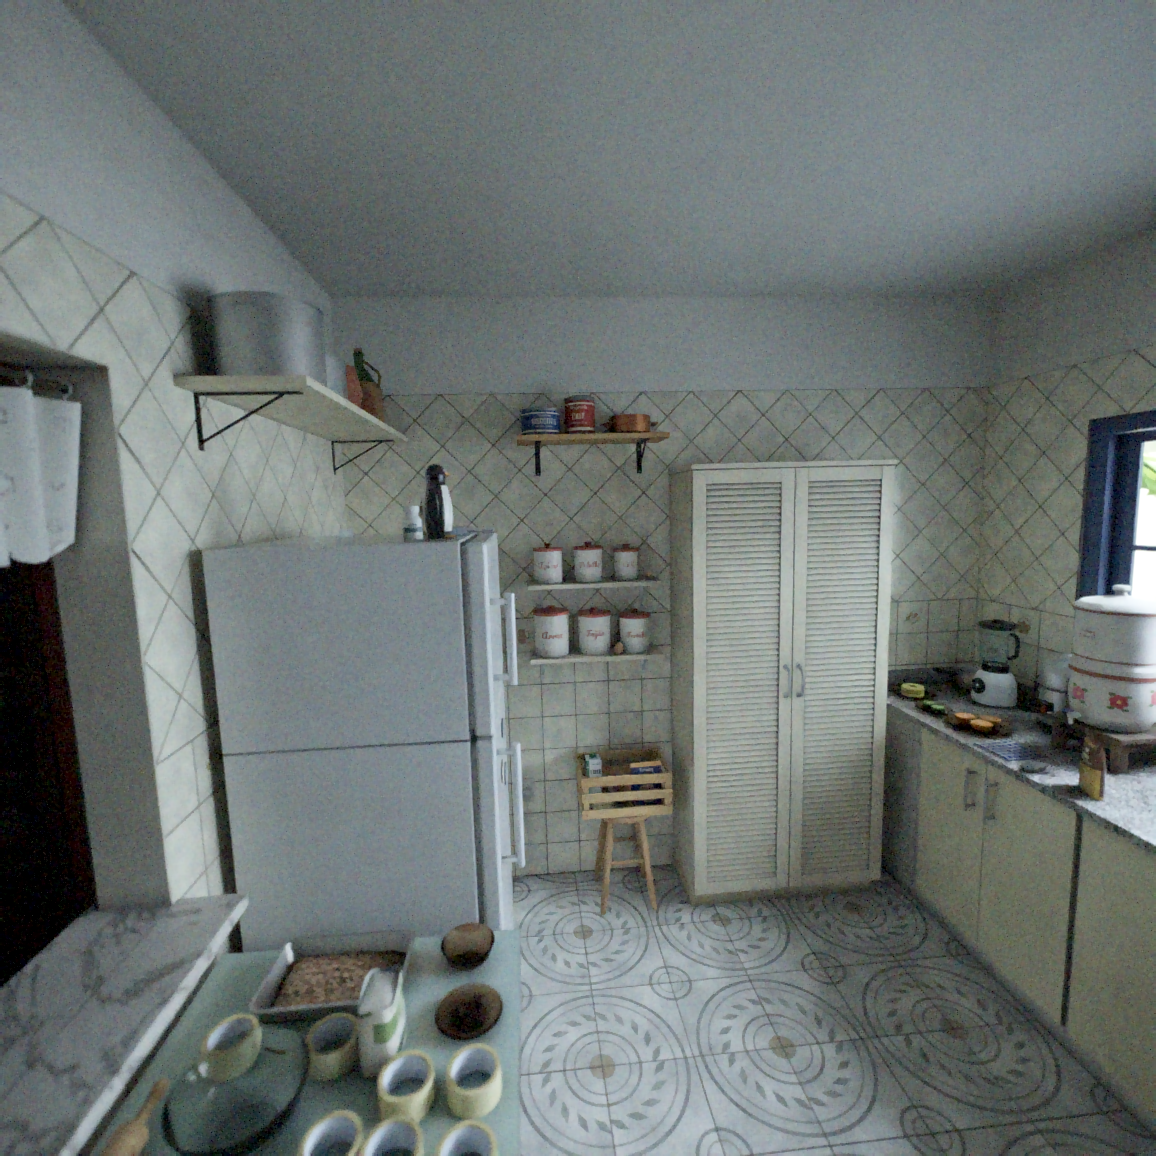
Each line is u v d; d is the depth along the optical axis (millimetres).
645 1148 1654
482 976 1325
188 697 1350
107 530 1163
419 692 1439
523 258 2184
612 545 2738
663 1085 1832
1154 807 1727
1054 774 1947
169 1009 1006
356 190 1690
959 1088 1796
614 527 2729
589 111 1381
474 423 2622
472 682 1452
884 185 1746
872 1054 1913
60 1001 1015
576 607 2757
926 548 2869
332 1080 1092
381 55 1193
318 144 1475
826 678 2503
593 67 1243
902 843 2679
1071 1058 1880
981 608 2895
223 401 1538
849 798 2574
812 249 2179
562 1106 1777
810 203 1840
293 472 2030
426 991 1288
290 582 1383
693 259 2237
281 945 1483
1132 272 2132
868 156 1596
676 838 2843
